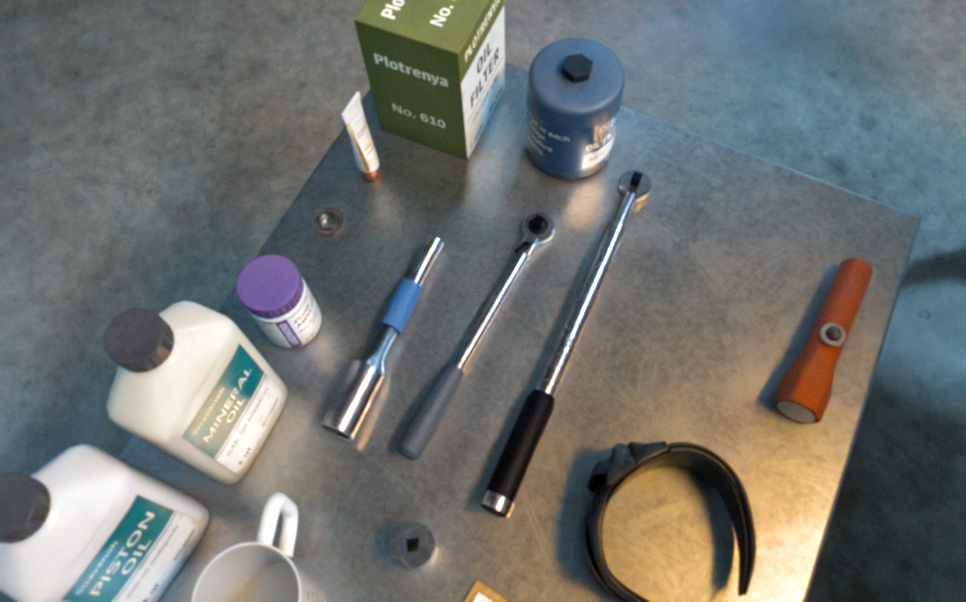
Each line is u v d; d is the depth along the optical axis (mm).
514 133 862
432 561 664
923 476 1612
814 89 2023
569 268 793
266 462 716
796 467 707
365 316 774
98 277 1827
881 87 2023
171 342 537
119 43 2118
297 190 1918
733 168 840
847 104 2002
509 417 730
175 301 1799
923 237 1841
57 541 507
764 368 746
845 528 1572
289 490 705
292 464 715
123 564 583
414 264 778
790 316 768
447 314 774
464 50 710
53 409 1696
